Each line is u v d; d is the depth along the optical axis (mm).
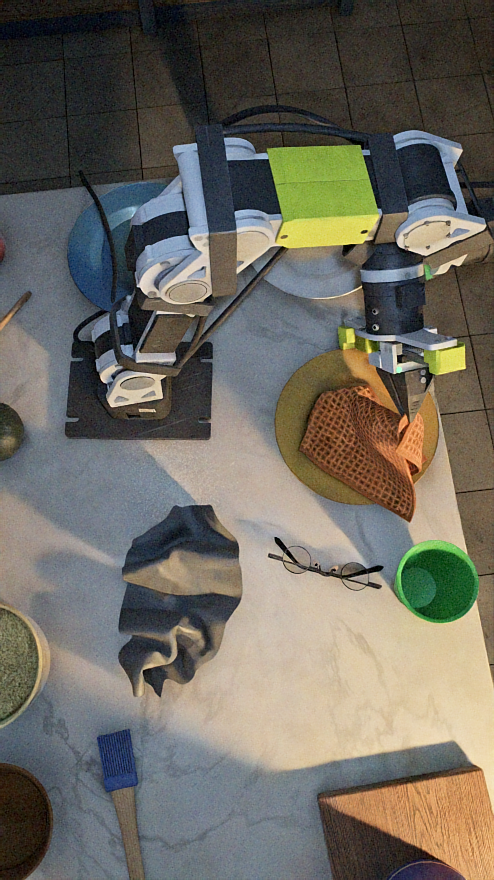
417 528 846
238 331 916
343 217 532
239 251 536
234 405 889
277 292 930
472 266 1868
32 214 965
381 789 748
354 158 550
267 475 865
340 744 783
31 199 971
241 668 805
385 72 2036
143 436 870
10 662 776
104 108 2013
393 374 683
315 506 854
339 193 537
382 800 745
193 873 751
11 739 788
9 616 780
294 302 926
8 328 920
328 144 1973
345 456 860
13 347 913
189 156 524
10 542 846
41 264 944
